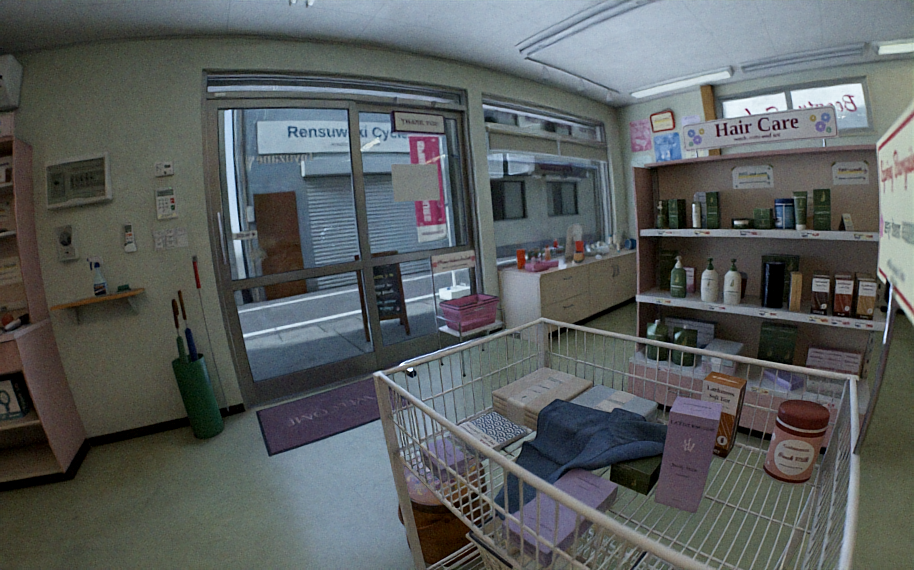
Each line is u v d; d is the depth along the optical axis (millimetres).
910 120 135
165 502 1119
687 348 631
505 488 398
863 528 586
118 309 1554
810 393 1058
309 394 2294
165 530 960
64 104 1222
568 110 3736
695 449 419
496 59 2828
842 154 1008
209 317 1896
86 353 1427
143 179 1597
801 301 1240
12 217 1095
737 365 1413
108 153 1446
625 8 1873
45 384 1103
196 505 1141
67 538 738
